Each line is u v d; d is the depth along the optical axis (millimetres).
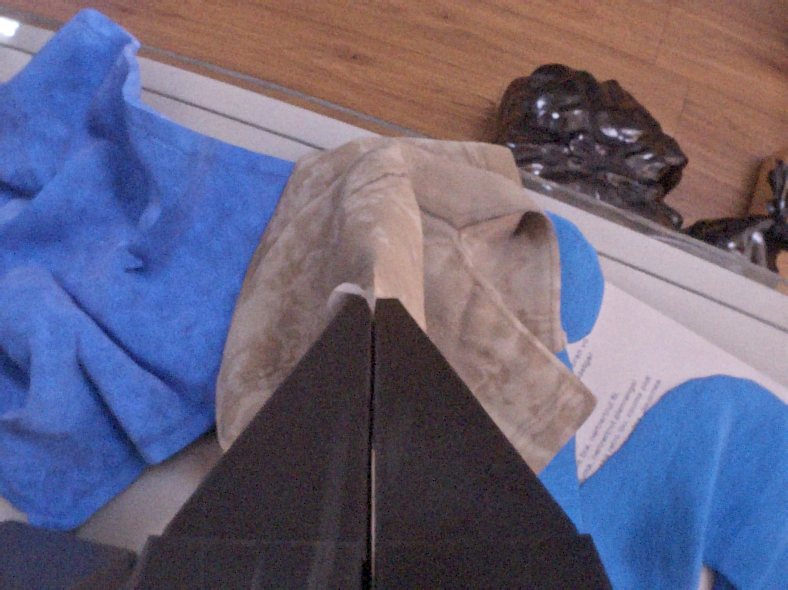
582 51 1324
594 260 275
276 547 61
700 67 1302
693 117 1287
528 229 257
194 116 312
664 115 1292
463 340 250
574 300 273
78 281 278
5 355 277
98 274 272
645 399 267
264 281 252
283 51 1370
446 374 101
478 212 247
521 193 253
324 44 1365
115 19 1417
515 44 1336
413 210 201
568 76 1049
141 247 269
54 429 248
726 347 278
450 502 72
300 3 1385
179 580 56
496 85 1325
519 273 251
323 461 79
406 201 203
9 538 236
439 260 248
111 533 285
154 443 248
